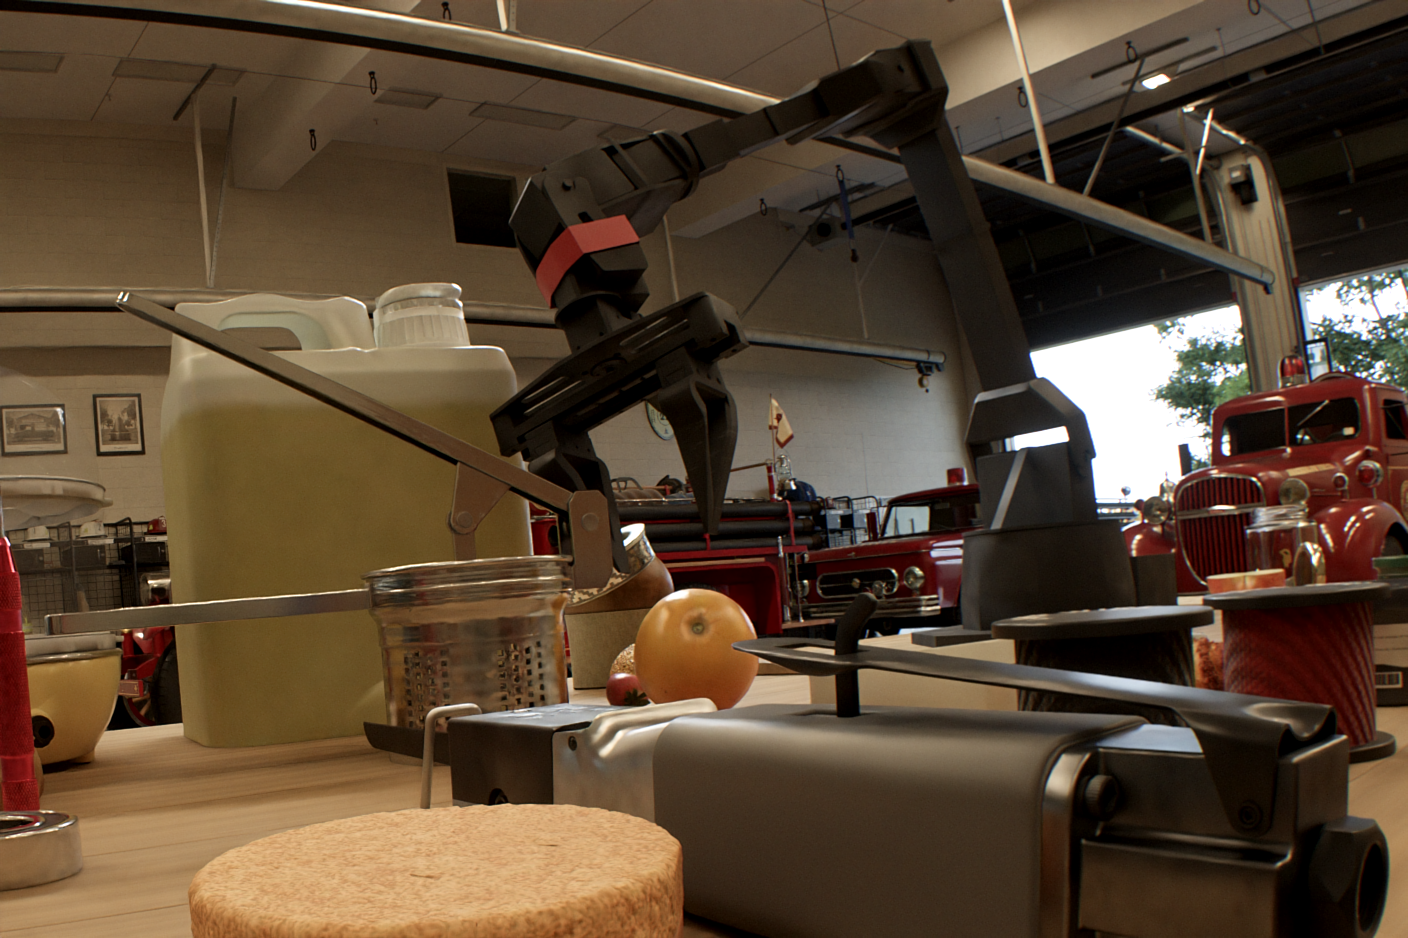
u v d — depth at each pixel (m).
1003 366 0.730
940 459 16.238
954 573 10.557
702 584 9.310
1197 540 6.062
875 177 13.699
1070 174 12.482
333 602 0.505
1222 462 7.026
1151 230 8.894
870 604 0.180
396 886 0.168
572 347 0.612
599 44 10.195
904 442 15.889
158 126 11.616
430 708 0.488
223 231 11.871
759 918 0.186
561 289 0.620
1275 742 0.106
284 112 10.606
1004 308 0.715
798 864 0.176
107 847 0.359
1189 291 12.668
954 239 0.726
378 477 0.659
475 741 0.277
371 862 0.184
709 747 0.198
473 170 13.076
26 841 0.305
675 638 0.533
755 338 13.496
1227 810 0.112
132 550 10.836
